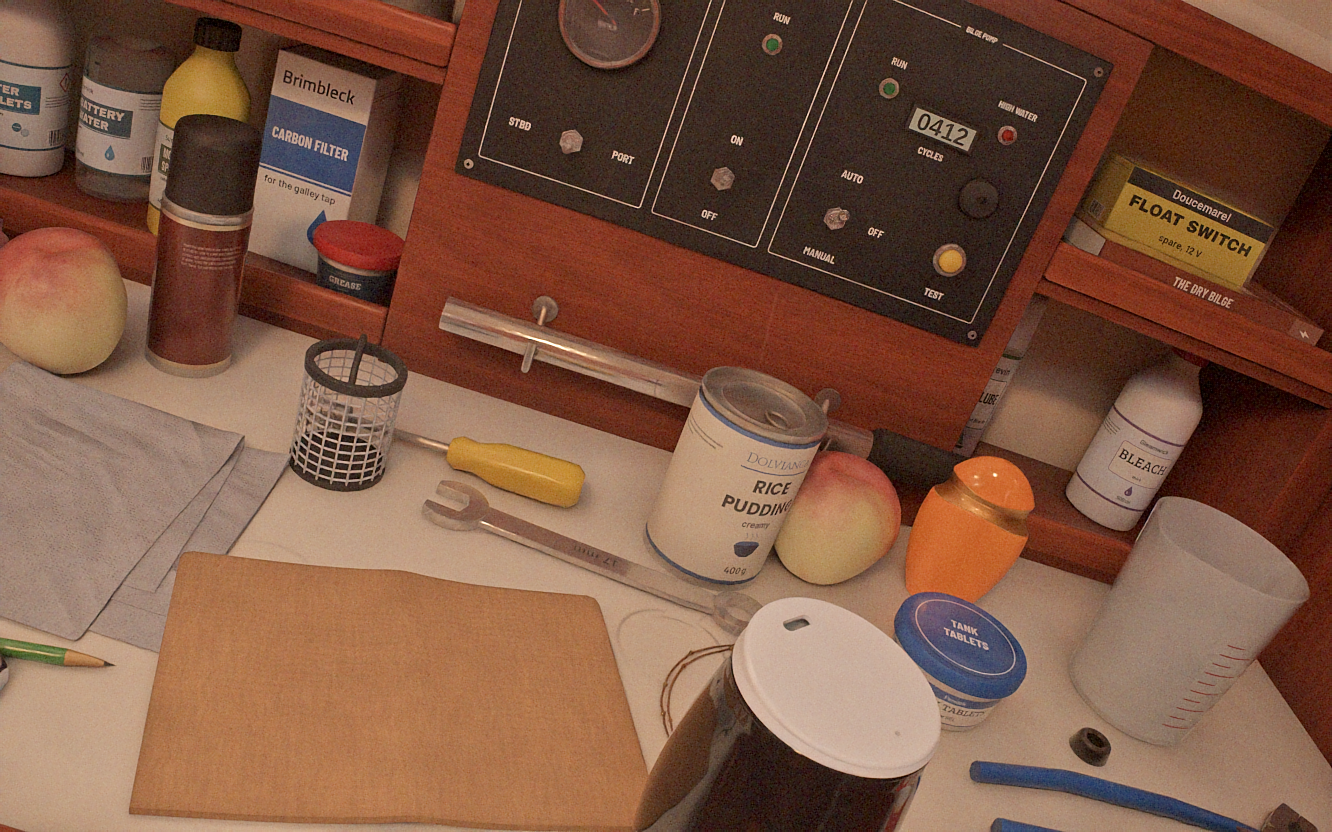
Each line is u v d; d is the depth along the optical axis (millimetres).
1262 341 657
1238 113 755
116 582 421
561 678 469
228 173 532
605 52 578
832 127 598
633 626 528
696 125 600
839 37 574
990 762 507
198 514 480
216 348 586
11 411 490
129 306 632
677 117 598
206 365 587
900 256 634
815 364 673
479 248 642
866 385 680
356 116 682
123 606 415
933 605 561
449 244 641
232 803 350
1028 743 549
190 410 558
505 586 521
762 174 613
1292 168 773
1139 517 824
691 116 598
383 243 700
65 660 375
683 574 578
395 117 743
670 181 616
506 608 500
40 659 372
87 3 736
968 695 519
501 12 571
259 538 486
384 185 803
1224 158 772
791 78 585
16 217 637
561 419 696
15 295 498
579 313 661
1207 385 838
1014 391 874
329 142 692
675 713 480
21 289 498
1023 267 638
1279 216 792
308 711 400
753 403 565
